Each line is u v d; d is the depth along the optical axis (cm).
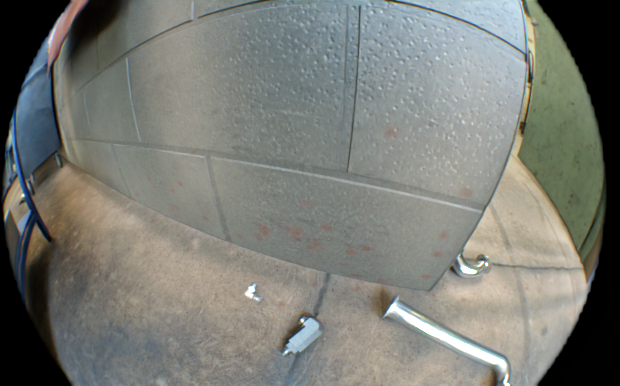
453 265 34.8
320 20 16.2
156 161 36.5
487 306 26.9
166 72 24.4
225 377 20.9
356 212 27.8
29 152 39.6
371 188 25.2
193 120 27.9
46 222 36.7
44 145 55.3
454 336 21.5
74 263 29.4
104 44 23.1
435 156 20.3
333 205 28.4
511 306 24.6
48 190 54.7
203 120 27.4
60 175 68.0
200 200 37.7
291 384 21.1
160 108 28.6
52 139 62.5
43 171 77.6
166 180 38.5
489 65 12.3
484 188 19.6
